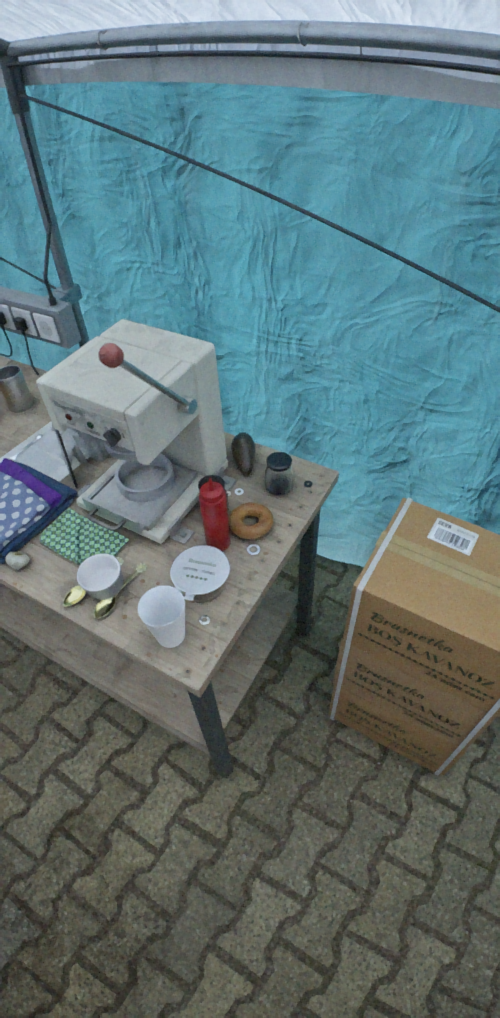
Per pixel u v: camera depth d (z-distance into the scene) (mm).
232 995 1206
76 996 1197
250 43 936
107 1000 1194
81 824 1497
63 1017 1159
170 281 1548
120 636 1030
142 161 1299
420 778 1563
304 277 1318
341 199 1147
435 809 1500
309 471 1322
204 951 1278
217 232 1332
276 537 1184
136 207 1425
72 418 1025
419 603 1080
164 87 1131
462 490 1553
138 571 1130
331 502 1842
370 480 1711
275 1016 1170
